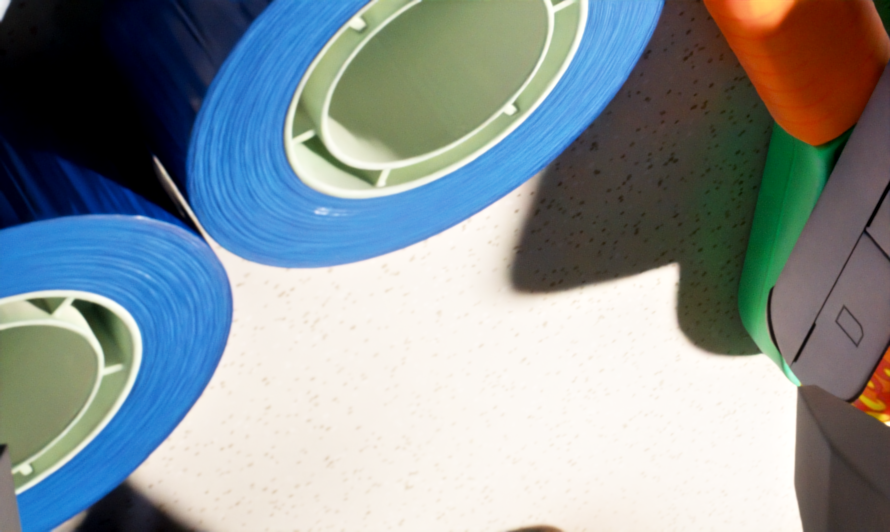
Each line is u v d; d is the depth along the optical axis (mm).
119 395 266
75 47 252
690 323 382
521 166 281
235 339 308
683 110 334
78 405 263
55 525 276
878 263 339
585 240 343
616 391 383
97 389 268
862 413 193
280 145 251
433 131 270
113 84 255
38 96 250
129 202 246
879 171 334
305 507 349
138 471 316
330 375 328
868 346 345
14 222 235
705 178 351
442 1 277
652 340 378
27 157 242
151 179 254
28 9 244
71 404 264
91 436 268
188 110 240
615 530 421
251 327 308
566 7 269
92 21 250
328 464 345
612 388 381
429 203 275
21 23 244
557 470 390
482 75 272
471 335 343
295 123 254
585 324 361
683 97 332
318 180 260
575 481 397
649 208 348
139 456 276
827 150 339
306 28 240
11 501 191
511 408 366
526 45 269
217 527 338
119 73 251
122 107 263
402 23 278
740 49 311
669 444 409
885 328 341
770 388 417
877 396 347
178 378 270
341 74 273
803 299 353
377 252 276
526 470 383
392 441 351
